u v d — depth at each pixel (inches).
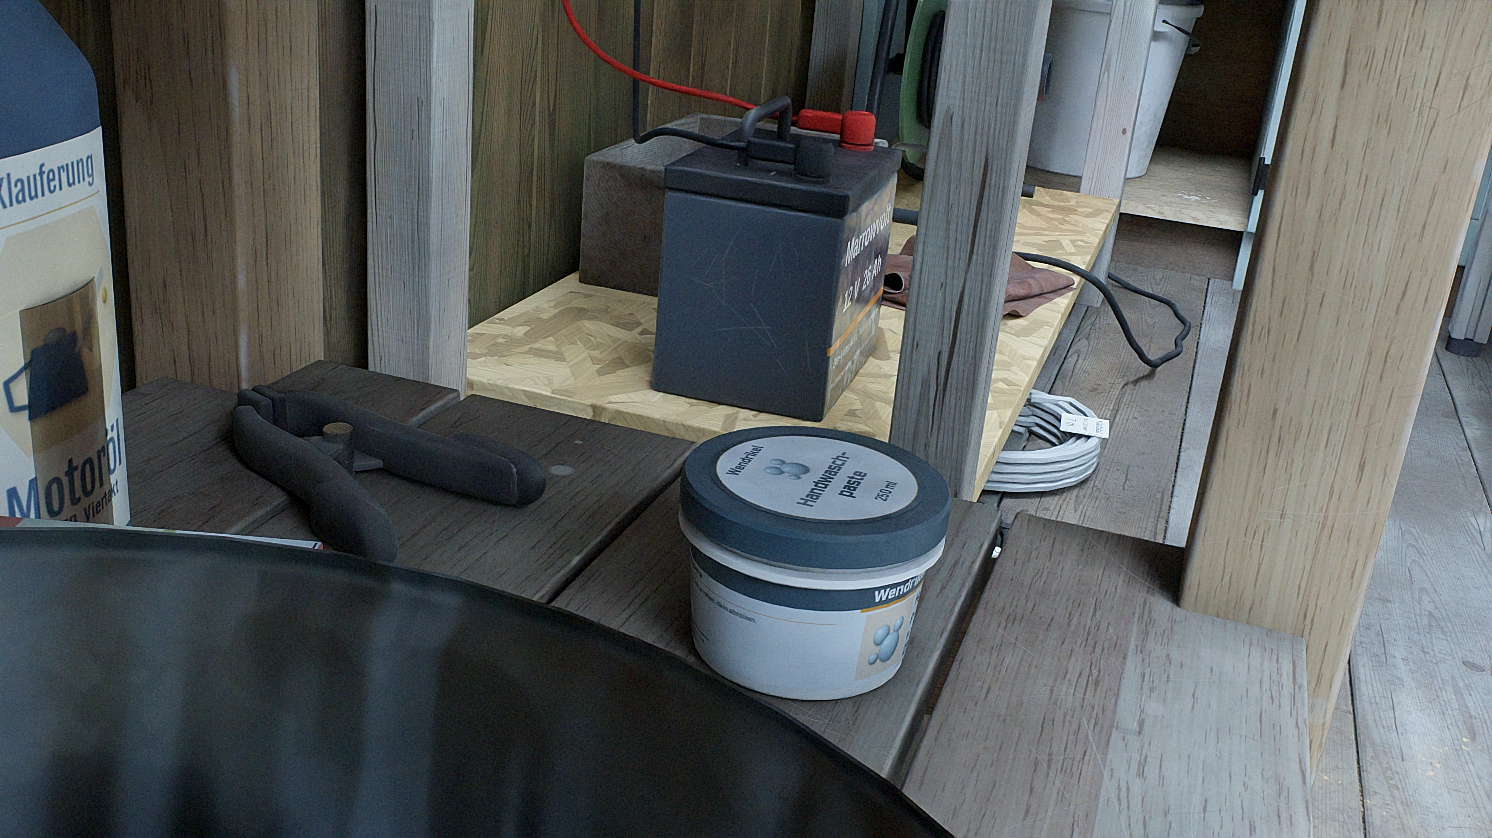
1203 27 92.01
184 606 6.91
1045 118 82.06
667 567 23.72
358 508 22.67
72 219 18.38
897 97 87.97
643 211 47.46
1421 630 42.80
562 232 50.64
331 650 6.91
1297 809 19.02
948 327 33.00
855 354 41.84
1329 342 21.85
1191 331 69.35
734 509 19.46
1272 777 19.66
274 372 29.67
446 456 24.98
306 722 7.00
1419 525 50.05
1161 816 18.62
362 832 7.06
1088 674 21.76
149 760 7.08
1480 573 46.85
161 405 28.06
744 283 38.25
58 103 17.78
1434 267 21.04
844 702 20.43
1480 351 69.62
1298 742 20.53
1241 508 23.10
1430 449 57.16
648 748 6.34
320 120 35.82
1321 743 23.96
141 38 27.02
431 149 35.88
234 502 24.50
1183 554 25.95
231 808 7.14
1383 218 21.05
